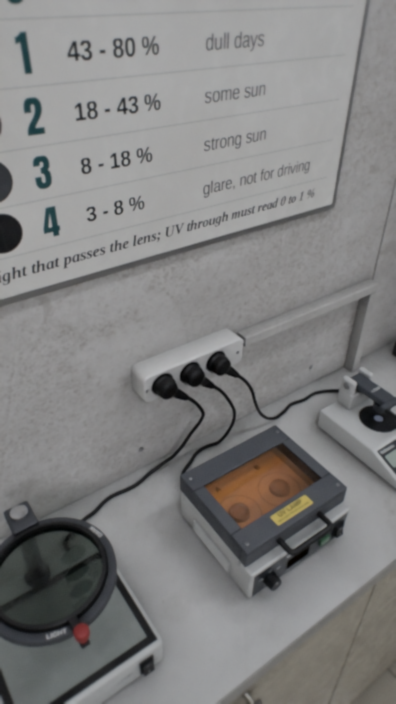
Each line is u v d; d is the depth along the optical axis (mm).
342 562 818
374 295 1088
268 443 880
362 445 960
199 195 724
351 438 978
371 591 891
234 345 880
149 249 720
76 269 670
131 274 734
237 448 870
